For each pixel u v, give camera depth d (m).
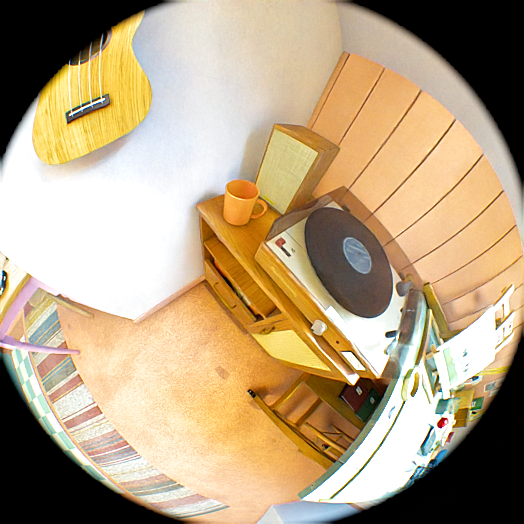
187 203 0.420
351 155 0.395
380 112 0.236
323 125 0.393
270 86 0.234
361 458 0.094
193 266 0.770
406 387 0.183
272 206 0.466
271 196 0.439
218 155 0.352
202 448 0.450
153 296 0.684
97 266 0.301
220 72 0.154
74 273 0.238
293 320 0.333
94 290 0.336
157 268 0.549
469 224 0.172
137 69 0.055
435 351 0.192
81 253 0.233
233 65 0.149
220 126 0.278
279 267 0.306
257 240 0.409
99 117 0.075
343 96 0.276
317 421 0.679
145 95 0.098
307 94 0.301
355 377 0.289
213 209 0.422
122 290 0.461
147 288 0.592
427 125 0.152
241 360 0.822
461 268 0.231
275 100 0.283
